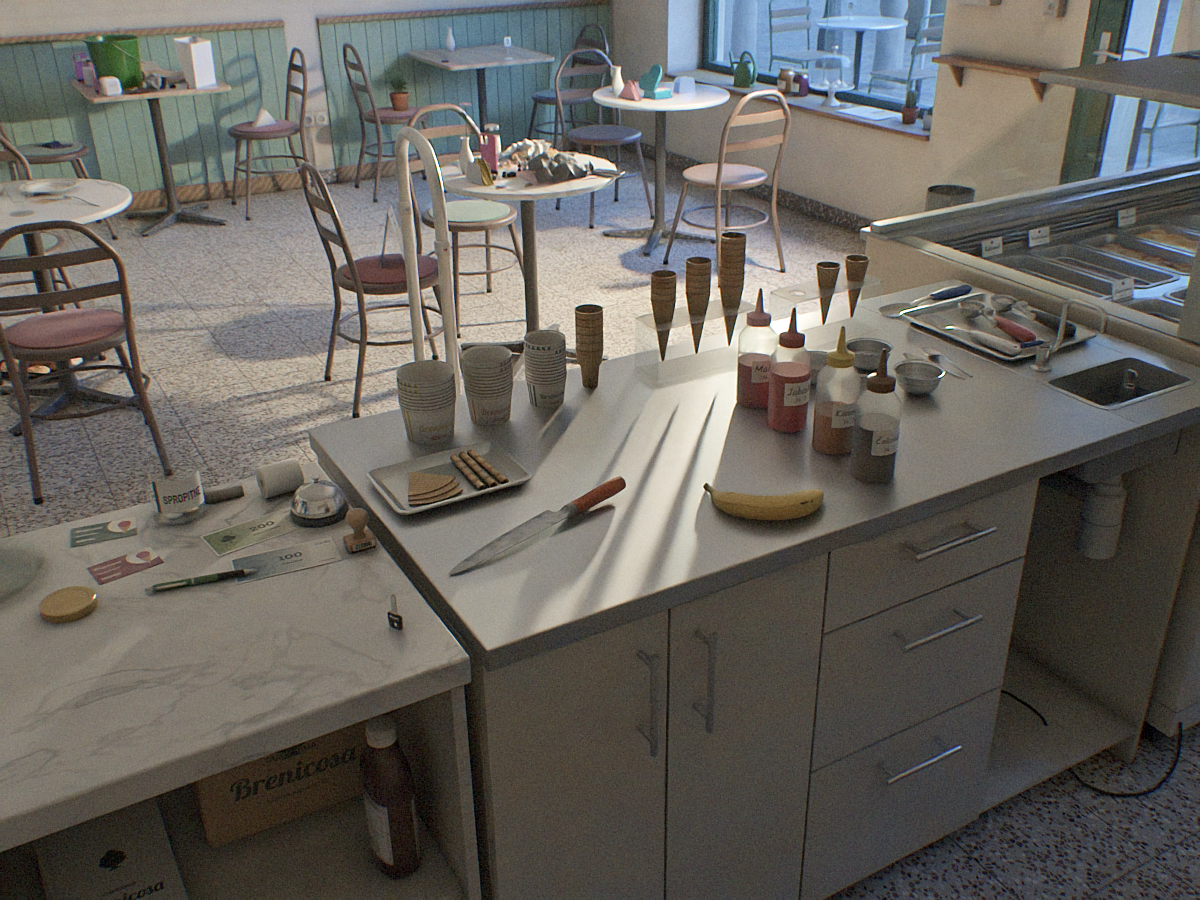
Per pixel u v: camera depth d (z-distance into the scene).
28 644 1.411
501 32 7.333
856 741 1.903
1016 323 2.344
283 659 1.376
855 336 2.297
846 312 2.420
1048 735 2.424
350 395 4.276
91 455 3.858
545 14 7.435
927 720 1.989
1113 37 4.556
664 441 1.886
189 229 6.278
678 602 1.523
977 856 2.262
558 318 4.985
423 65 7.161
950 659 1.950
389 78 6.698
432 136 4.866
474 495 1.705
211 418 4.108
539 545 1.600
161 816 1.698
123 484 3.673
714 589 1.549
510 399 1.949
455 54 6.947
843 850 2.012
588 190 4.054
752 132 6.667
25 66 6.099
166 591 1.510
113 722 1.279
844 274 5.473
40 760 1.227
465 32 7.215
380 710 1.339
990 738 2.118
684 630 1.587
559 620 1.440
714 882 1.854
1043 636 2.610
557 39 7.544
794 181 6.443
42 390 4.246
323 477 1.788
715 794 1.766
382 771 1.534
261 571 1.548
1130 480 2.305
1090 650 2.501
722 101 5.541
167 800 1.758
